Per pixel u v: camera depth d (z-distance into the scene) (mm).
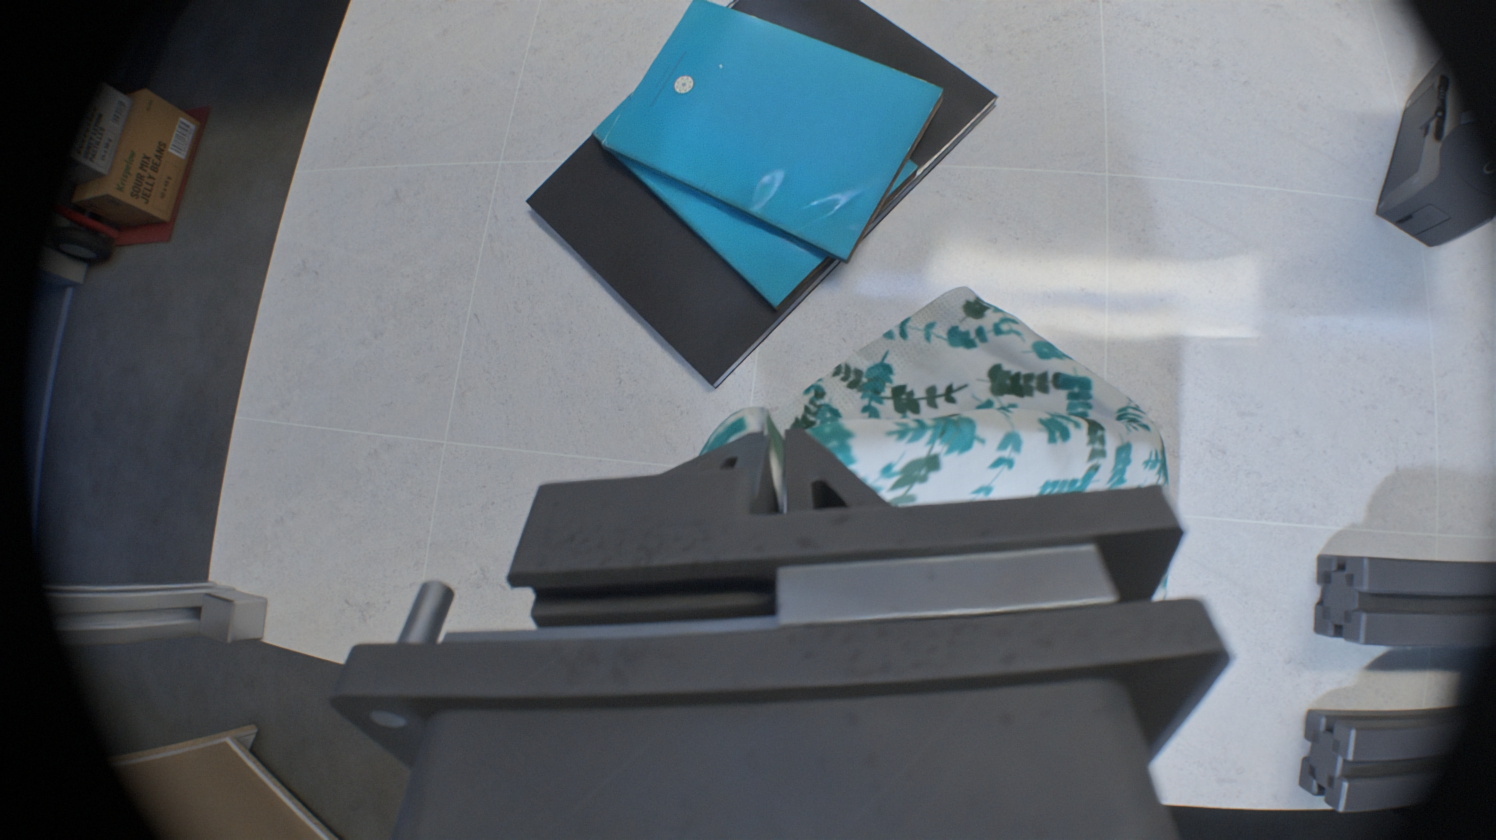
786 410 353
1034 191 352
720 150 358
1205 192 337
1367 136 327
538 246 395
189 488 1377
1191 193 339
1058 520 81
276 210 1463
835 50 353
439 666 74
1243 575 304
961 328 339
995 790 61
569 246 391
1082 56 361
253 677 1272
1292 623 297
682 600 90
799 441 135
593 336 379
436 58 435
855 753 66
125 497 1412
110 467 1438
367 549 380
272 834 1034
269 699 1258
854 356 352
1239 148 338
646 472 361
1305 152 332
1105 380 330
